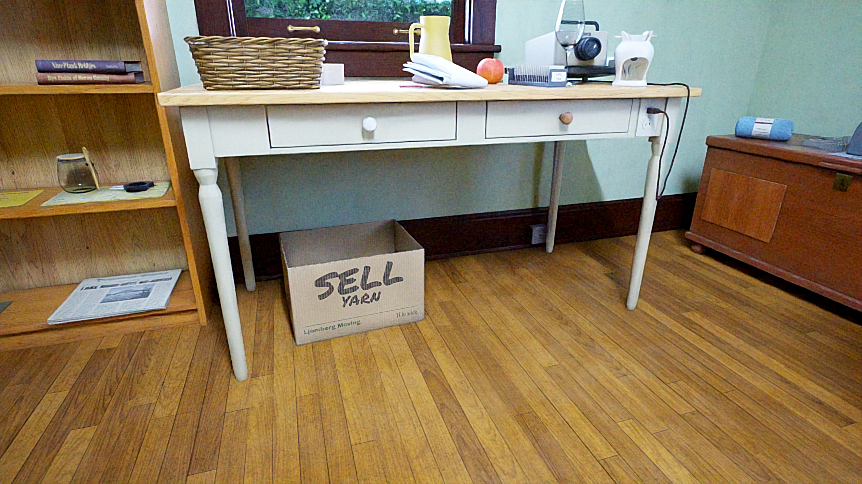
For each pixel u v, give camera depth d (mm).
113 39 1399
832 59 1939
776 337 1458
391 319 1491
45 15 1332
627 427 1091
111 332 1437
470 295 1709
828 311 1615
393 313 1486
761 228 1782
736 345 1415
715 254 2097
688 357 1355
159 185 1490
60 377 1250
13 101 1376
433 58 1270
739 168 1849
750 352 1380
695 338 1449
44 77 1202
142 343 1404
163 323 1478
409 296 1487
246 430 1074
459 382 1241
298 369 1289
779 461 1000
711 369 1302
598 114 1294
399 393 1198
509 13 1778
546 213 2129
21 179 1448
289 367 1298
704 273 1904
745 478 958
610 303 1659
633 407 1155
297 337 1386
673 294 1728
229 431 1071
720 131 2308
